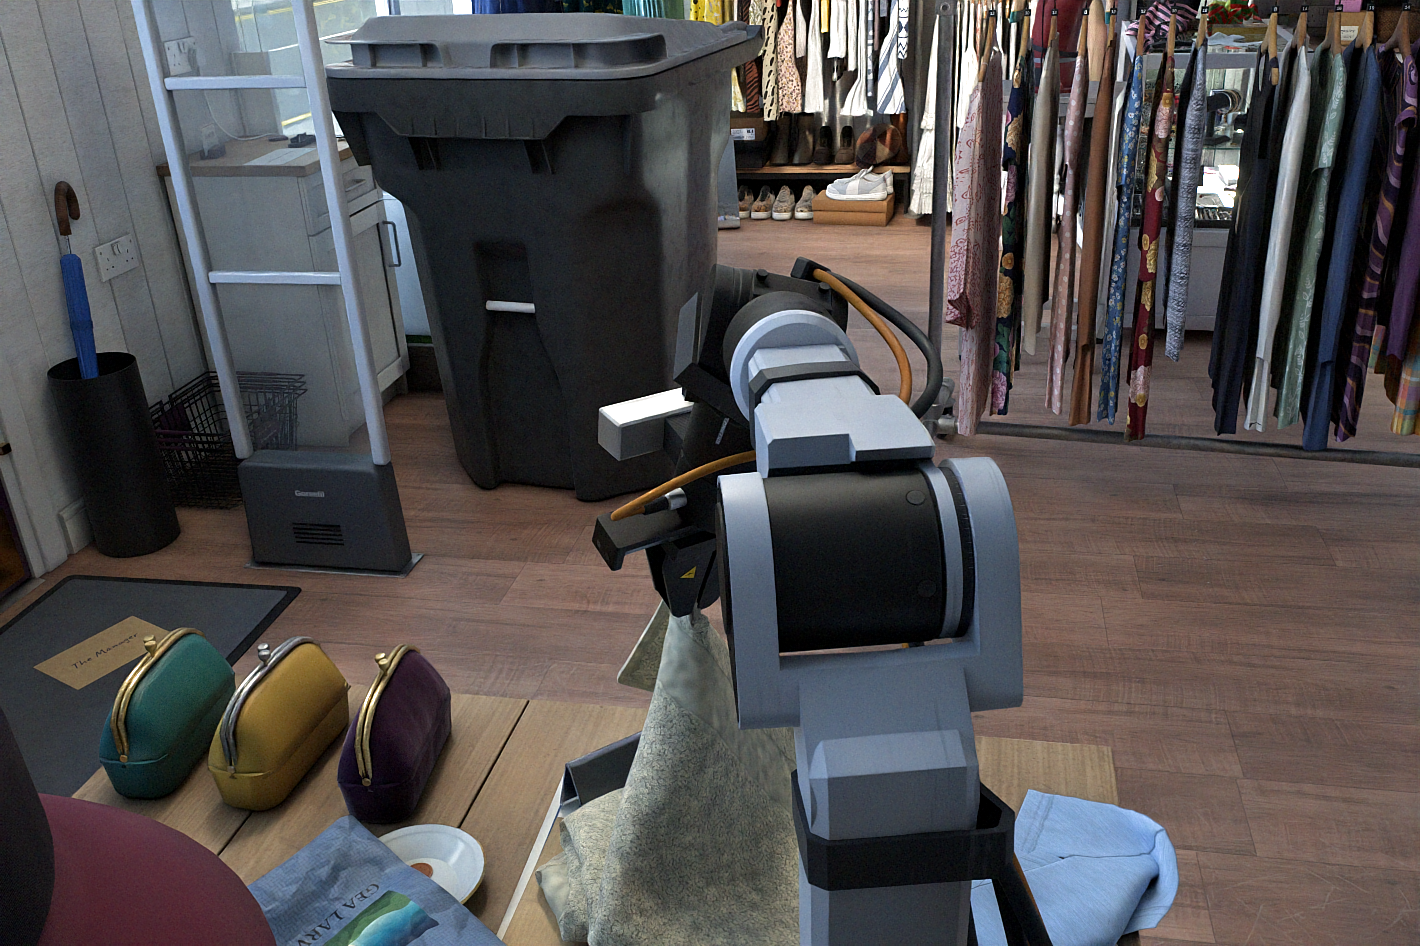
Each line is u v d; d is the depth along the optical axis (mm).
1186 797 2060
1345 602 2581
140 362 3242
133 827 332
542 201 2789
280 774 934
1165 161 2516
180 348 3405
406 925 784
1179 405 3564
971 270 2619
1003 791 926
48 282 2905
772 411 443
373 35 2753
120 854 306
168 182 3281
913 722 379
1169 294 2637
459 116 2711
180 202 2572
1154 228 2566
